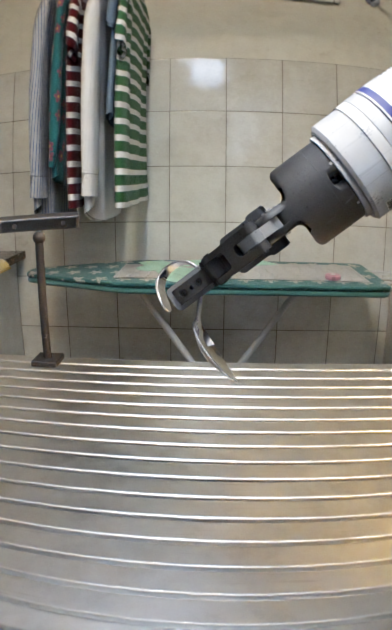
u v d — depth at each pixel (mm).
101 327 1946
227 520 593
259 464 721
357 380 1002
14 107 1727
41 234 1009
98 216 1437
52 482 655
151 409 885
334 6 1578
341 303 1884
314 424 828
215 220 1821
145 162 1658
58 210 1482
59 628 397
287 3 1587
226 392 956
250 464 722
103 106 1357
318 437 785
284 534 558
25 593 440
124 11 1158
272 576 487
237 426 826
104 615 425
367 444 756
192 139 1746
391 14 1569
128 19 1217
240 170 1769
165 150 1760
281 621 419
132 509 607
